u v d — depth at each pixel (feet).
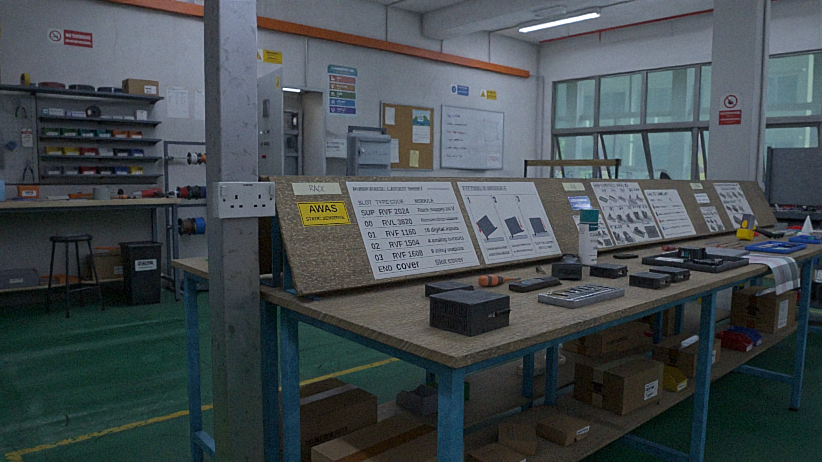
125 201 15.111
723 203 10.973
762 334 11.283
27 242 15.581
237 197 4.486
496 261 6.222
